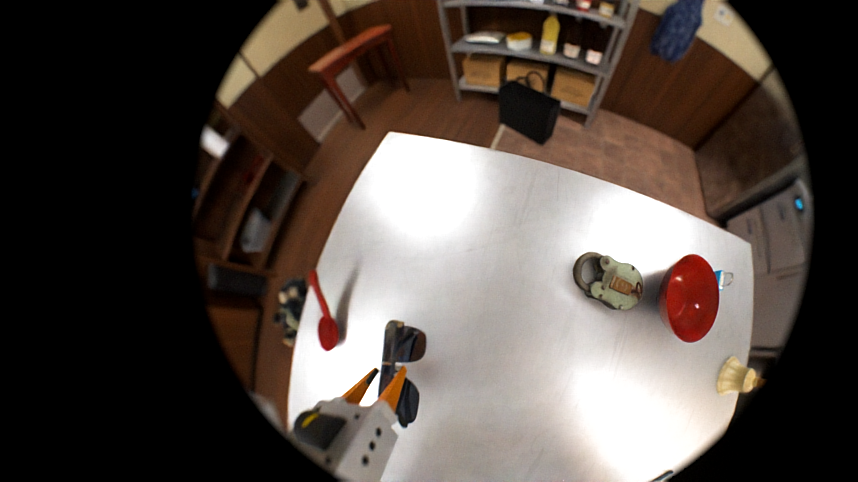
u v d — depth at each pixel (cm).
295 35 110.3
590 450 14.4
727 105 87.3
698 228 26.7
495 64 124.2
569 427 16.5
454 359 20.8
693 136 133.3
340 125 159.9
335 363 19.0
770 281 50.5
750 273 22.3
